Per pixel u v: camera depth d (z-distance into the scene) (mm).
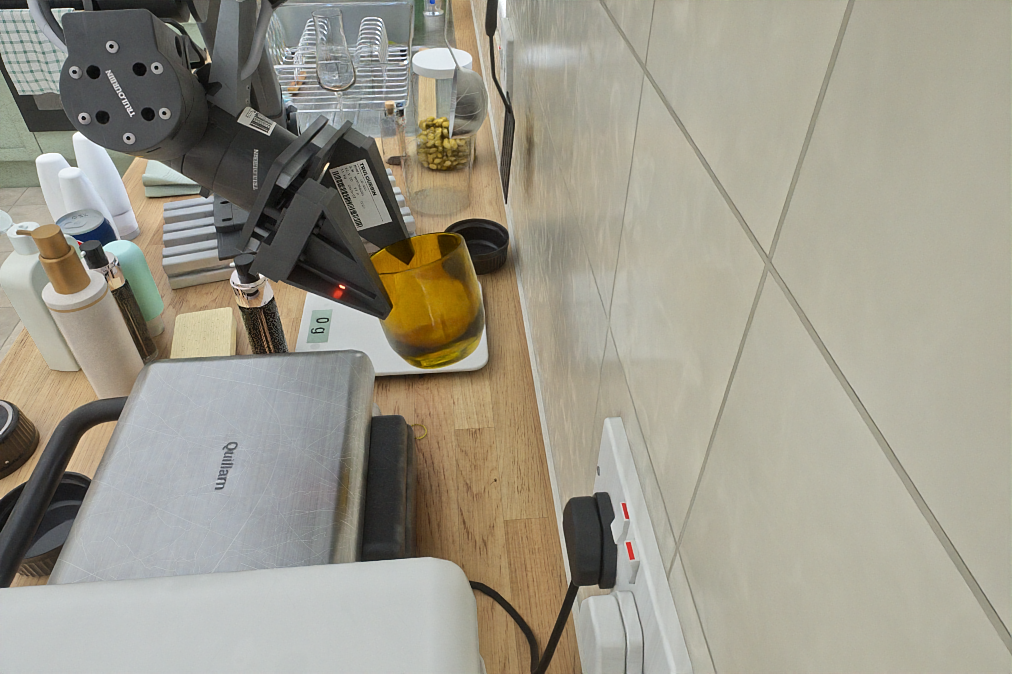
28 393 763
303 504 516
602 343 432
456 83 852
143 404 590
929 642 139
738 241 220
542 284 704
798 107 179
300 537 495
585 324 484
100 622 253
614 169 378
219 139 441
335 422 576
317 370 622
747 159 211
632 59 332
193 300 887
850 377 162
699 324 259
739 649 237
